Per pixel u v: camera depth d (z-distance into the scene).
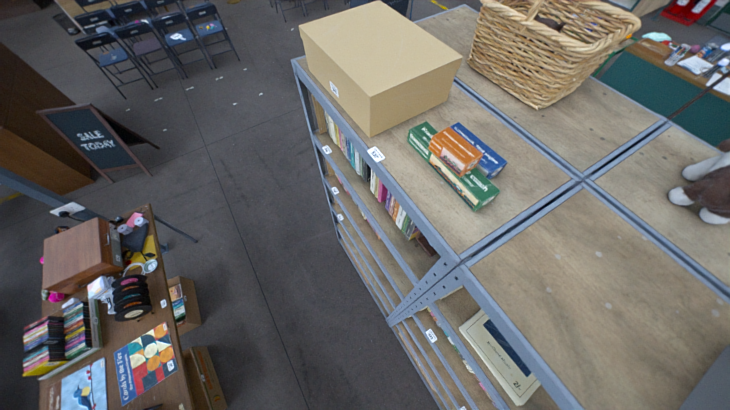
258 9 5.124
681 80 2.450
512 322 0.471
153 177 3.041
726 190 0.509
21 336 2.197
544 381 0.446
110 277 1.655
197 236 2.645
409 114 0.724
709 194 0.531
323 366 2.051
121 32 3.321
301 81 0.990
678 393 0.410
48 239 1.666
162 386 1.410
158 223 2.729
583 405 0.405
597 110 0.766
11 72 2.635
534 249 0.537
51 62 4.332
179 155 3.208
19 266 2.516
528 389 0.693
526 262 0.523
